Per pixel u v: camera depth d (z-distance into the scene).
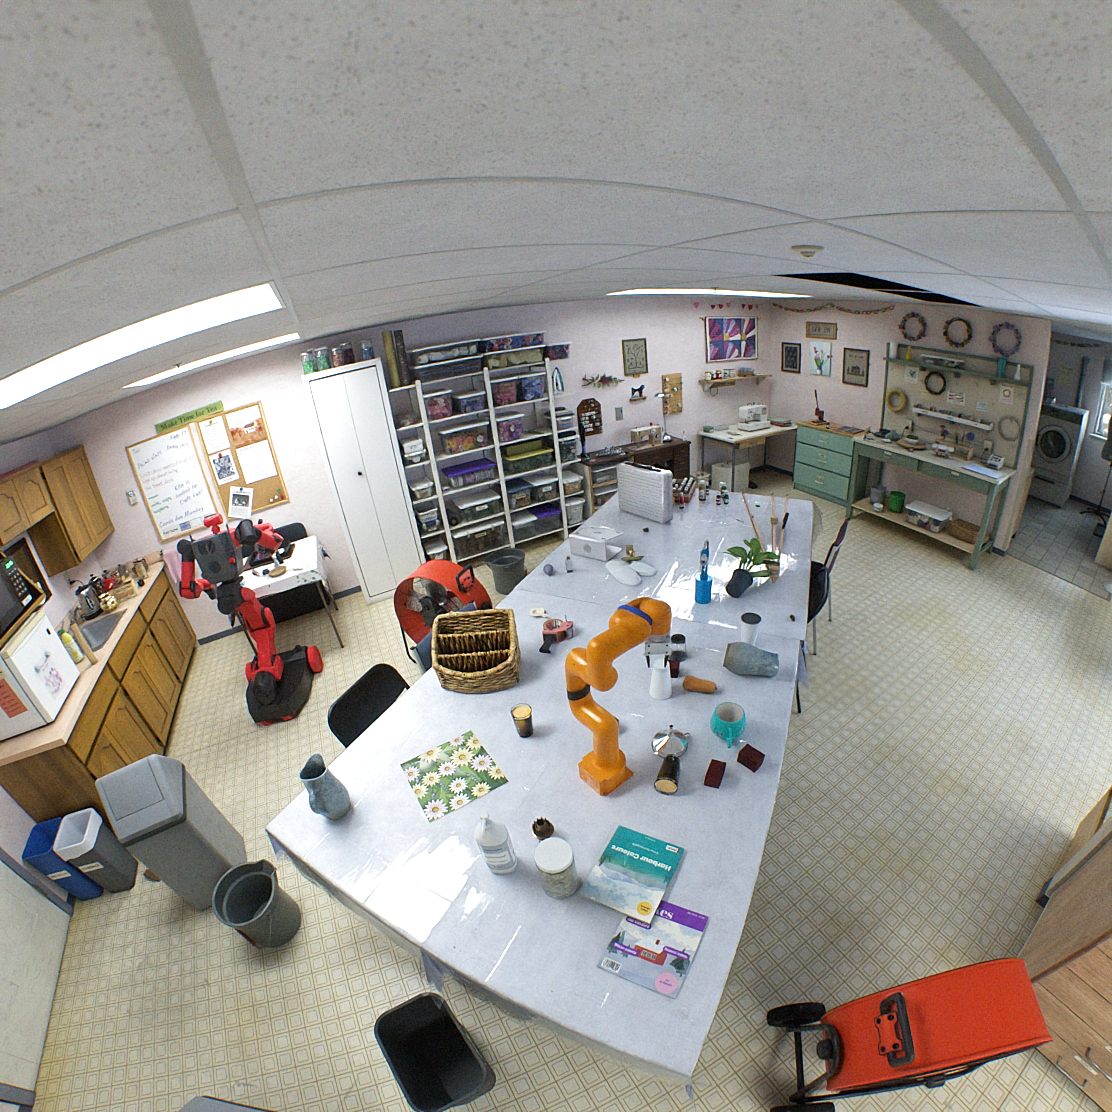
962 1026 0.595
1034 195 0.406
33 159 0.172
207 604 3.747
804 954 1.383
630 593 2.489
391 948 1.599
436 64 0.264
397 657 3.441
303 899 1.786
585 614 2.367
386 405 3.562
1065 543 3.620
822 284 2.641
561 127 0.432
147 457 3.044
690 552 2.813
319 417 3.358
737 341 5.223
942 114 0.281
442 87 0.305
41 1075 0.777
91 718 1.831
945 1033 0.604
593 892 1.133
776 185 0.653
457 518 4.283
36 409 1.366
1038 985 0.737
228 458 3.391
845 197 0.668
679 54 0.269
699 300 4.789
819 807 1.962
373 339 3.584
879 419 4.503
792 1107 0.813
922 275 1.587
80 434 2.687
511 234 1.031
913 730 2.215
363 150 0.408
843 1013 0.847
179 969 1.375
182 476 3.250
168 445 3.102
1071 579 3.067
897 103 0.287
